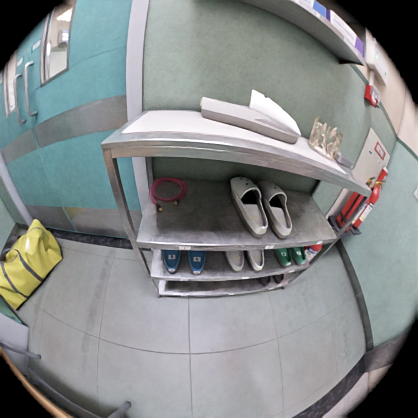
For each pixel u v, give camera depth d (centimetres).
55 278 68.3
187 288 77.8
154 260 61.9
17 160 43.0
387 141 34.3
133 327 64.6
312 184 66.1
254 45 27.1
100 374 38.3
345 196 70.6
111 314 66.4
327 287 86.2
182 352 59.3
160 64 32.1
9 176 46.2
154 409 31.4
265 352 59.1
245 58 31.0
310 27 13.2
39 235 57.8
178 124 27.9
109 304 70.2
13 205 59.3
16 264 39.7
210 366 54.6
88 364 39.7
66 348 39.9
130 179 70.2
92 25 15.7
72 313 57.7
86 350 45.5
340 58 18.2
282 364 51.7
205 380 48.5
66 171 60.8
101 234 99.6
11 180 49.6
